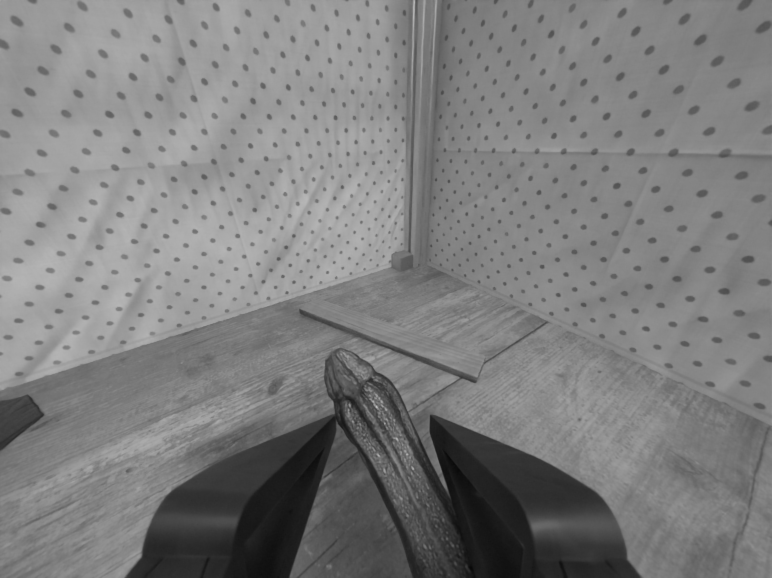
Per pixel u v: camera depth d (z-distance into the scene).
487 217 0.475
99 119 0.300
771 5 0.209
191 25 0.309
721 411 0.292
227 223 0.413
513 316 0.456
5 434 0.290
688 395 0.311
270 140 0.400
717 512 0.215
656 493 0.227
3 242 0.298
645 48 0.267
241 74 0.351
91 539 0.211
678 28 0.248
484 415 0.296
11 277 0.312
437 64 0.458
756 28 0.217
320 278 0.549
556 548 0.054
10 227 0.296
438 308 0.484
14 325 0.329
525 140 0.384
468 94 0.433
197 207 0.384
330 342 0.411
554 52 0.327
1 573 0.196
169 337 0.433
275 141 0.404
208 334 0.437
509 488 0.063
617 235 0.332
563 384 0.329
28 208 0.298
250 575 0.076
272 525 0.087
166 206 0.364
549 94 0.344
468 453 0.086
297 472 0.086
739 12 0.221
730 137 0.243
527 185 0.402
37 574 0.195
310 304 0.486
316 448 0.104
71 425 0.300
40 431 0.294
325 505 0.227
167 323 0.424
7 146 0.273
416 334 0.403
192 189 0.372
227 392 0.333
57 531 0.217
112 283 0.365
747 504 0.219
